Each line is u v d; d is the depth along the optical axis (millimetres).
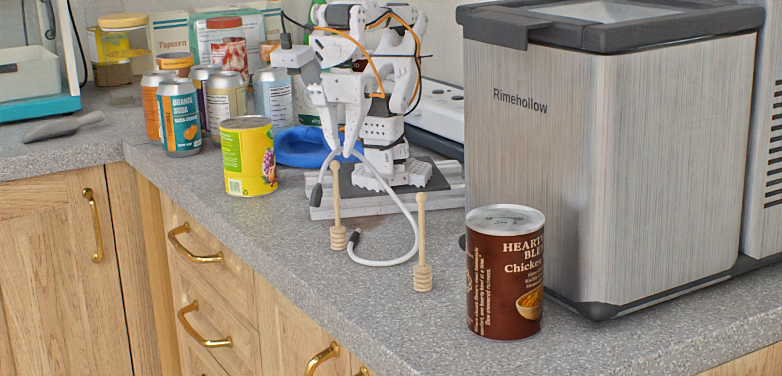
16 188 1644
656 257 919
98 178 1713
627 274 904
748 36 904
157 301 1772
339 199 1230
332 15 1078
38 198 1668
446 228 1189
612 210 875
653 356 861
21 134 1736
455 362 862
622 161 862
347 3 1096
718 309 943
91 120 1741
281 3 2222
